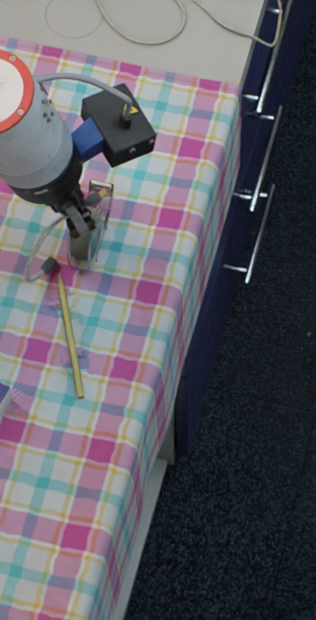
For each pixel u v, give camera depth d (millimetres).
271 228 2865
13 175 1489
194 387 2393
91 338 1735
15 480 1666
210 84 1874
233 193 2195
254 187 2198
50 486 1663
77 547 1633
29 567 1626
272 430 2700
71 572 1622
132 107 1573
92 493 1657
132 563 2481
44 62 1888
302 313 2793
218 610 2569
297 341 2770
